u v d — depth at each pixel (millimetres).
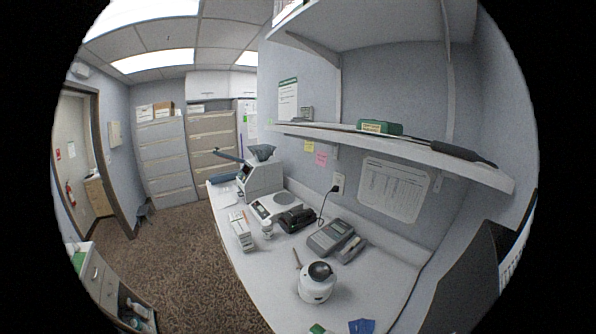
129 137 1453
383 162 482
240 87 2346
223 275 1057
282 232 633
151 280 670
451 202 278
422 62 274
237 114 2337
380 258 445
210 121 2139
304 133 343
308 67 680
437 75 249
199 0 419
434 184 325
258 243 558
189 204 2143
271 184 909
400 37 269
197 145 2100
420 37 221
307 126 374
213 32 894
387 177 476
